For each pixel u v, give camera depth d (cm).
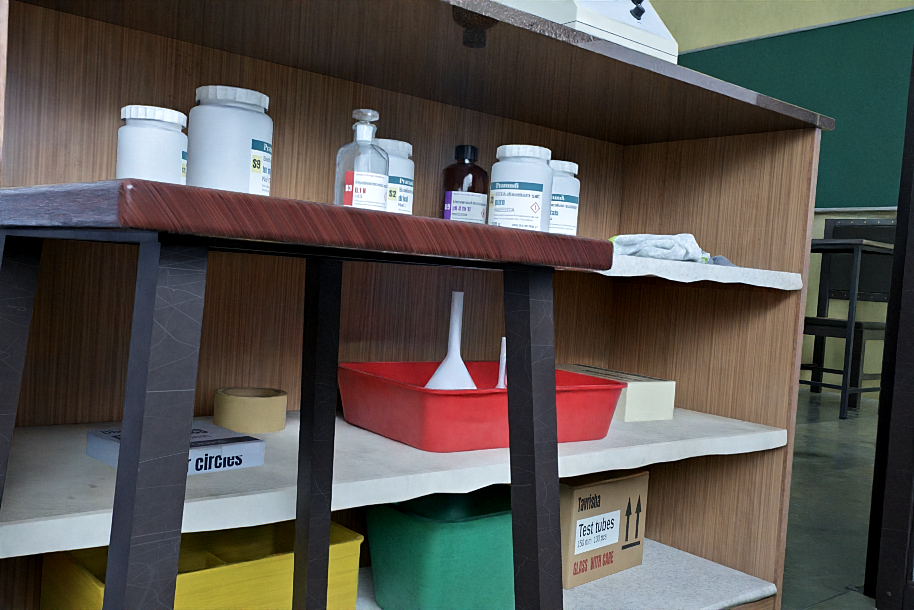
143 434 39.1
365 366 128.0
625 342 174.1
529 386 57.4
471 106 145.7
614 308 176.6
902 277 167.1
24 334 60.1
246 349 124.9
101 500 77.0
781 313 147.8
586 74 118.0
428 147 143.3
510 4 126.2
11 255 58.8
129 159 87.6
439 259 51.2
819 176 551.1
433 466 99.2
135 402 40.0
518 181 113.2
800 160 145.9
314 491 79.1
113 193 35.9
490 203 116.4
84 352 110.5
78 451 95.0
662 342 167.0
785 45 572.3
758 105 130.3
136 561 38.9
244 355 124.8
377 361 140.0
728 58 605.6
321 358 77.3
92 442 92.7
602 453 115.3
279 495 84.2
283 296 128.1
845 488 267.5
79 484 81.8
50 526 70.8
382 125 137.1
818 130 144.5
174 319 40.1
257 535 119.7
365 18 98.9
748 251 153.0
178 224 37.0
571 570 137.3
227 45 116.1
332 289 77.0
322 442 78.8
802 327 146.2
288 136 126.6
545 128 160.5
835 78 545.1
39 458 90.8
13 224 47.1
